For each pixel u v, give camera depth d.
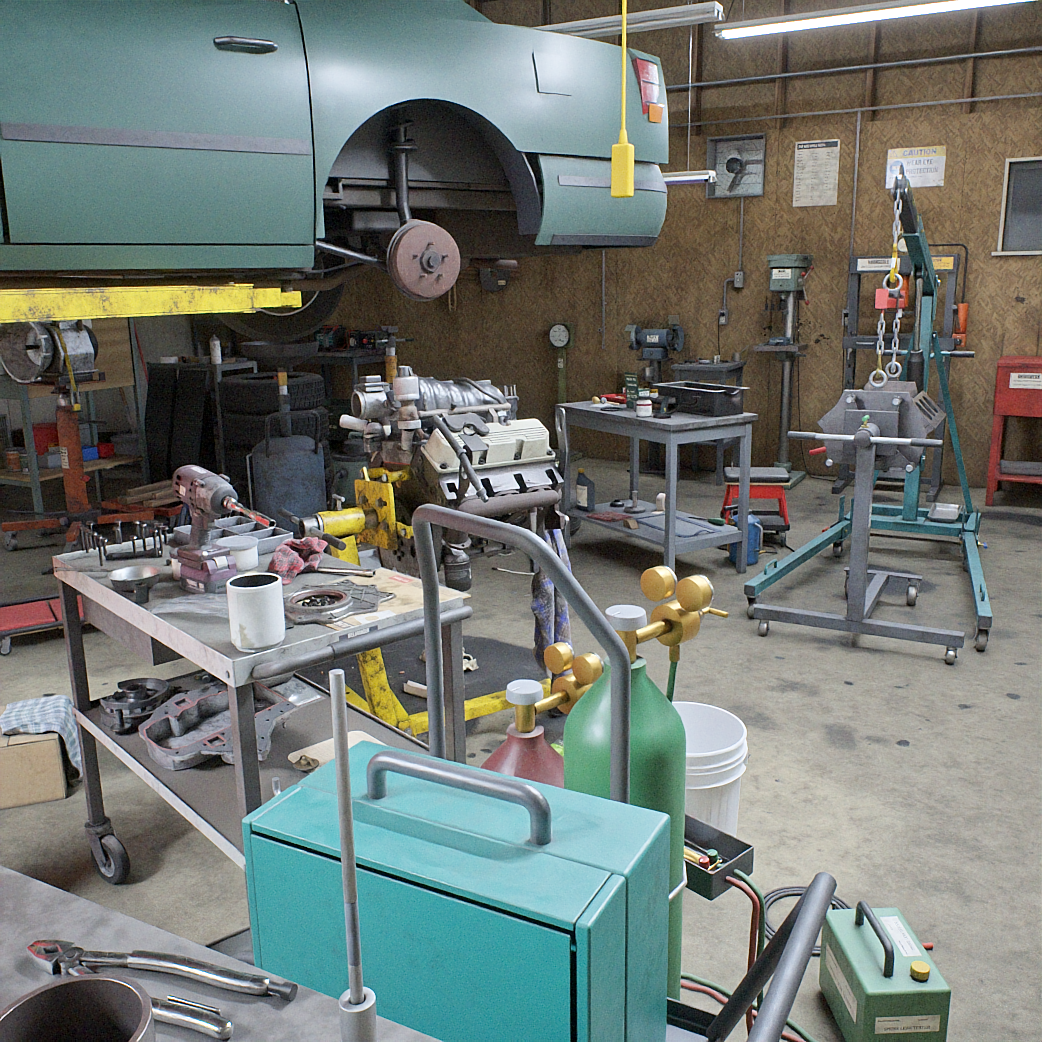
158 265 2.841
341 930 1.000
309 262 3.072
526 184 3.465
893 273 3.952
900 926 1.999
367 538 2.978
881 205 6.773
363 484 2.946
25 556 5.532
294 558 2.185
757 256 7.230
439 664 1.578
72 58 2.589
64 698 3.135
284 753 2.188
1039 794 2.861
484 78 3.231
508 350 8.344
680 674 3.758
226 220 2.887
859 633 4.152
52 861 2.610
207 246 2.890
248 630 1.744
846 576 4.608
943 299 6.718
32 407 7.923
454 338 8.564
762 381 7.406
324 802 1.072
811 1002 2.062
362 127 3.342
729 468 5.624
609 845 0.982
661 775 1.377
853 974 1.884
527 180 3.449
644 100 3.643
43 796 2.901
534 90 3.341
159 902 2.430
